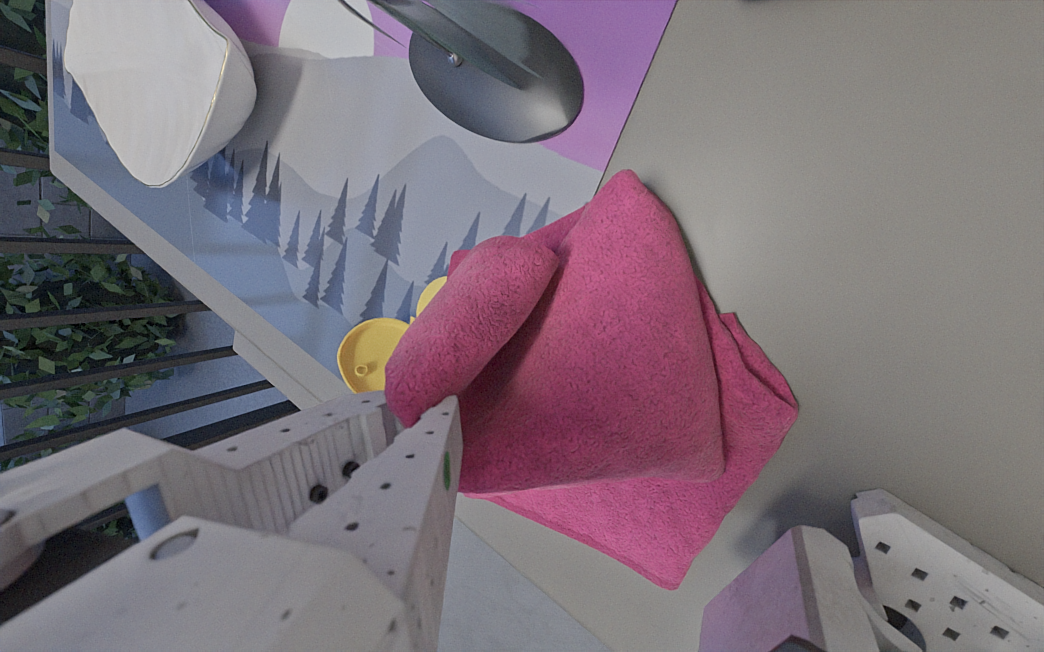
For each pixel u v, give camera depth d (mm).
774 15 131
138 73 278
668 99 149
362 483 70
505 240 129
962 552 118
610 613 191
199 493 67
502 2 171
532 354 135
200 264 312
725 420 144
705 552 166
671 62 147
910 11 117
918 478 131
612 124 158
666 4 144
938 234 121
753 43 135
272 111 249
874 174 126
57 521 52
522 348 143
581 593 197
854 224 130
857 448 137
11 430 2704
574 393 116
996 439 121
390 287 224
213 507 69
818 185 132
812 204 134
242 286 290
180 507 65
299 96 236
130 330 2242
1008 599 113
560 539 198
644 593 181
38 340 1895
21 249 490
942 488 129
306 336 264
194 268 321
